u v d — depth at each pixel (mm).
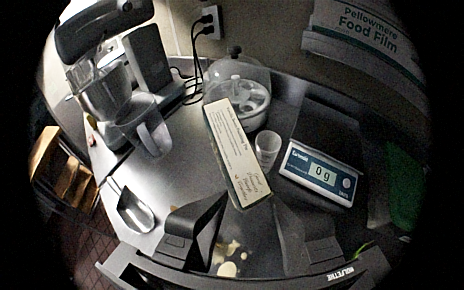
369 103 276
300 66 365
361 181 243
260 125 354
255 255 197
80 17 144
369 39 126
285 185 275
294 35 314
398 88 119
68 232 768
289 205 82
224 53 497
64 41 135
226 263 192
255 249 204
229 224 237
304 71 367
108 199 272
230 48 277
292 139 284
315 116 323
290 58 368
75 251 651
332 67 302
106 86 276
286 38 334
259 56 426
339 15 139
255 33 377
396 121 224
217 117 138
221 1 351
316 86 350
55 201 824
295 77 376
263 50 403
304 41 204
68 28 127
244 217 244
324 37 176
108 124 395
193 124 424
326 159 257
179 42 584
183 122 435
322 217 57
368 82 248
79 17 142
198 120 434
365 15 105
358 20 121
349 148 248
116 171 330
